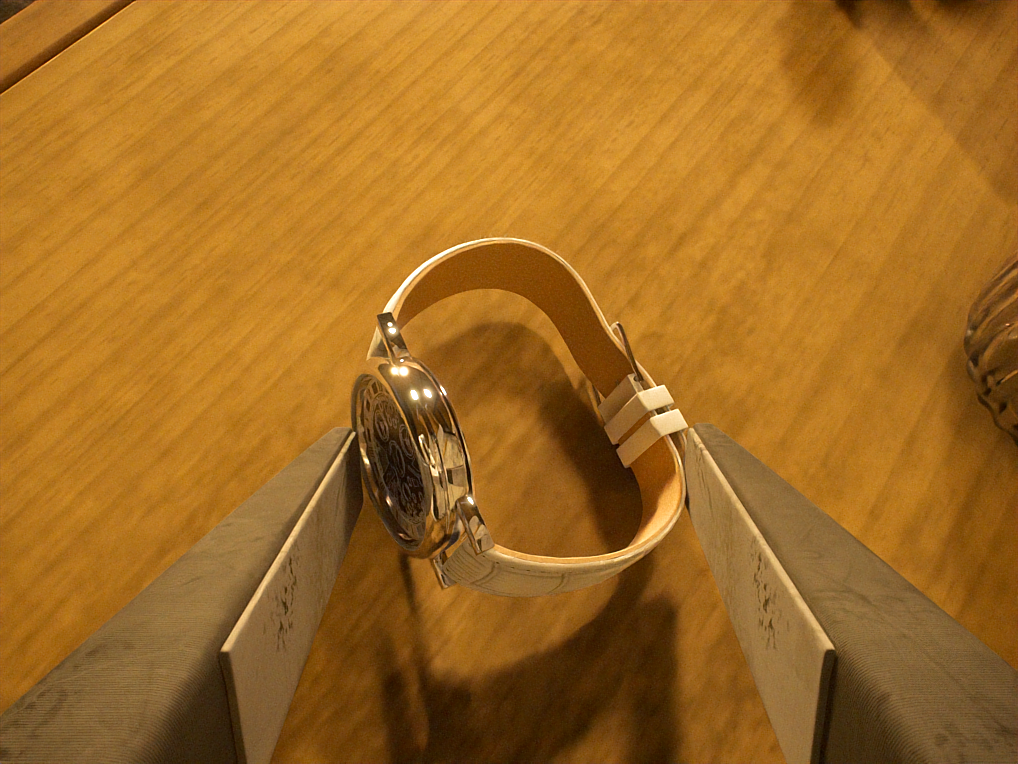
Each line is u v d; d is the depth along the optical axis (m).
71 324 0.184
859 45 0.244
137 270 0.191
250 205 0.201
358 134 0.214
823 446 0.188
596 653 0.164
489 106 0.222
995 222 0.220
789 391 0.193
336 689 0.157
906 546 0.179
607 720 0.159
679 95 0.229
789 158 0.223
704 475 0.145
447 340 0.190
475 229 0.204
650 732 0.159
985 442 0.192
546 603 0.167
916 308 0.206
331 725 0.154
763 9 0.247
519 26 0.235
